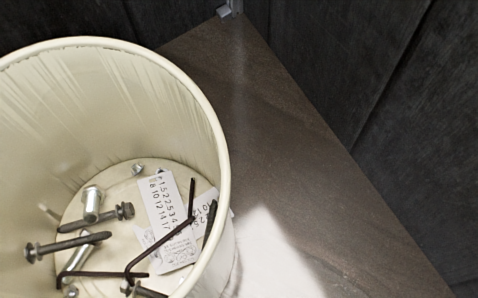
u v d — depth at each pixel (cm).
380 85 52.7
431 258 65.0
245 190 70.2
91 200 64.8
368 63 52.5
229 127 73.4
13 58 43.2
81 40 43.4
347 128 66.9
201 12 76.9
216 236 37.4
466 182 47.8
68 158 62.6
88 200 64.9
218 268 50.8
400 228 67.6
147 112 56.1
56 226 68.4
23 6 56.8
